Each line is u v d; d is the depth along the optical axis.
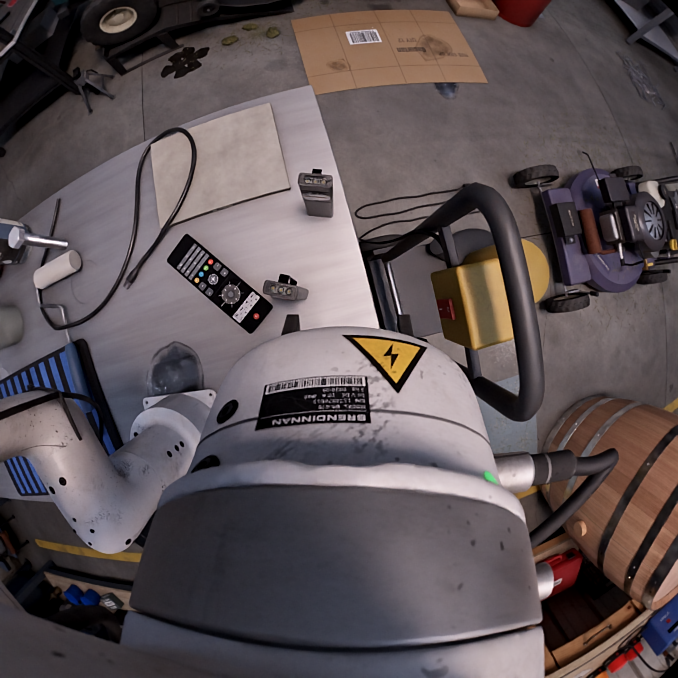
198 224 0.470
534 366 0.290
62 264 0.441
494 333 0.380
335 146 1.207
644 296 1.236
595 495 0.851
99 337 0.492
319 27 1.126
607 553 0.697
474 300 0.376
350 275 0.475
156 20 0.967
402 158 1.207
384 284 1.141
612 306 1.249
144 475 0.311
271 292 0.341
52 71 0.856
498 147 1.187
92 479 0.240
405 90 1.168
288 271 0.476
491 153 1.192
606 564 0.693
